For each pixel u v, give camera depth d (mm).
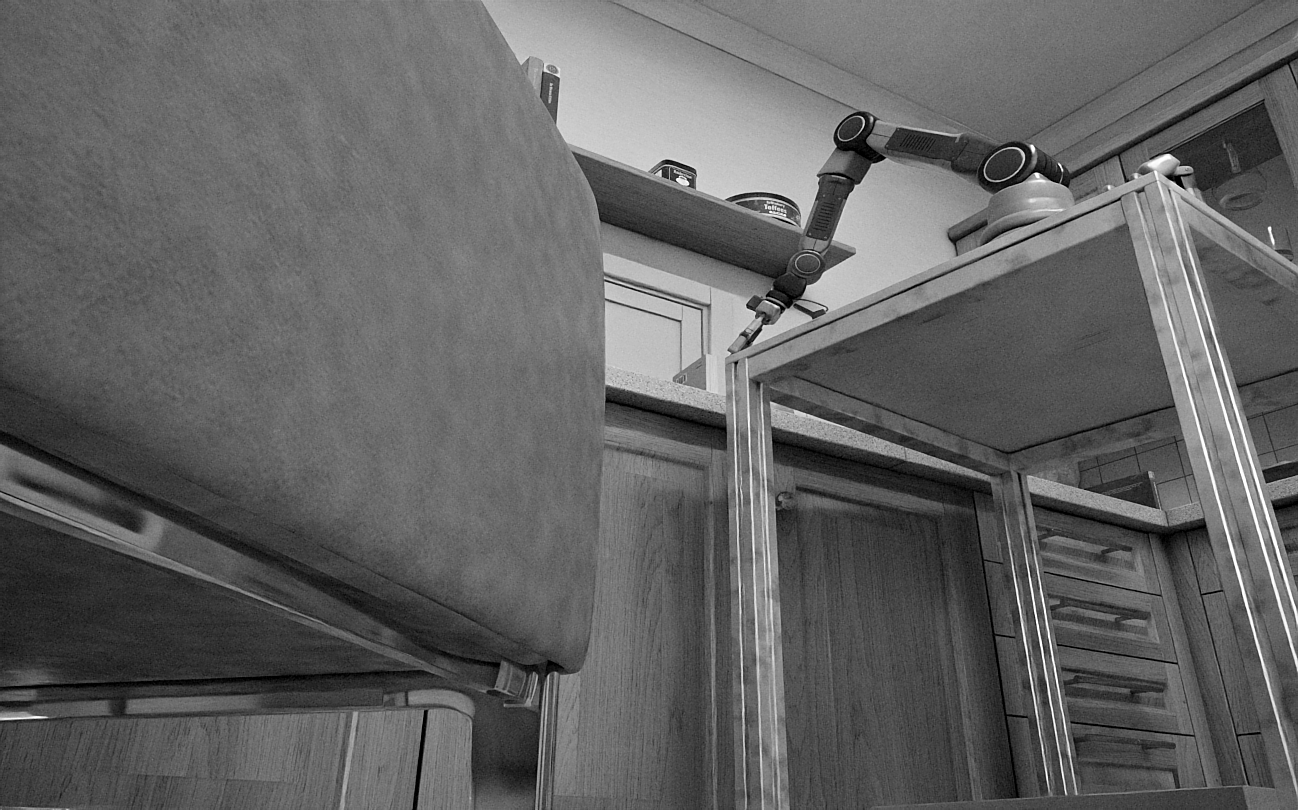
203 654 626
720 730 1416
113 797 1038
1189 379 1020
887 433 1644
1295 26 2961
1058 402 1621
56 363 300
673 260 2609
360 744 1172
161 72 348
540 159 702
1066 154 3476
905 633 1666
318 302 421
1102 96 3337
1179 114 2735
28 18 299
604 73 2773
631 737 1346
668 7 2989
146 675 689
